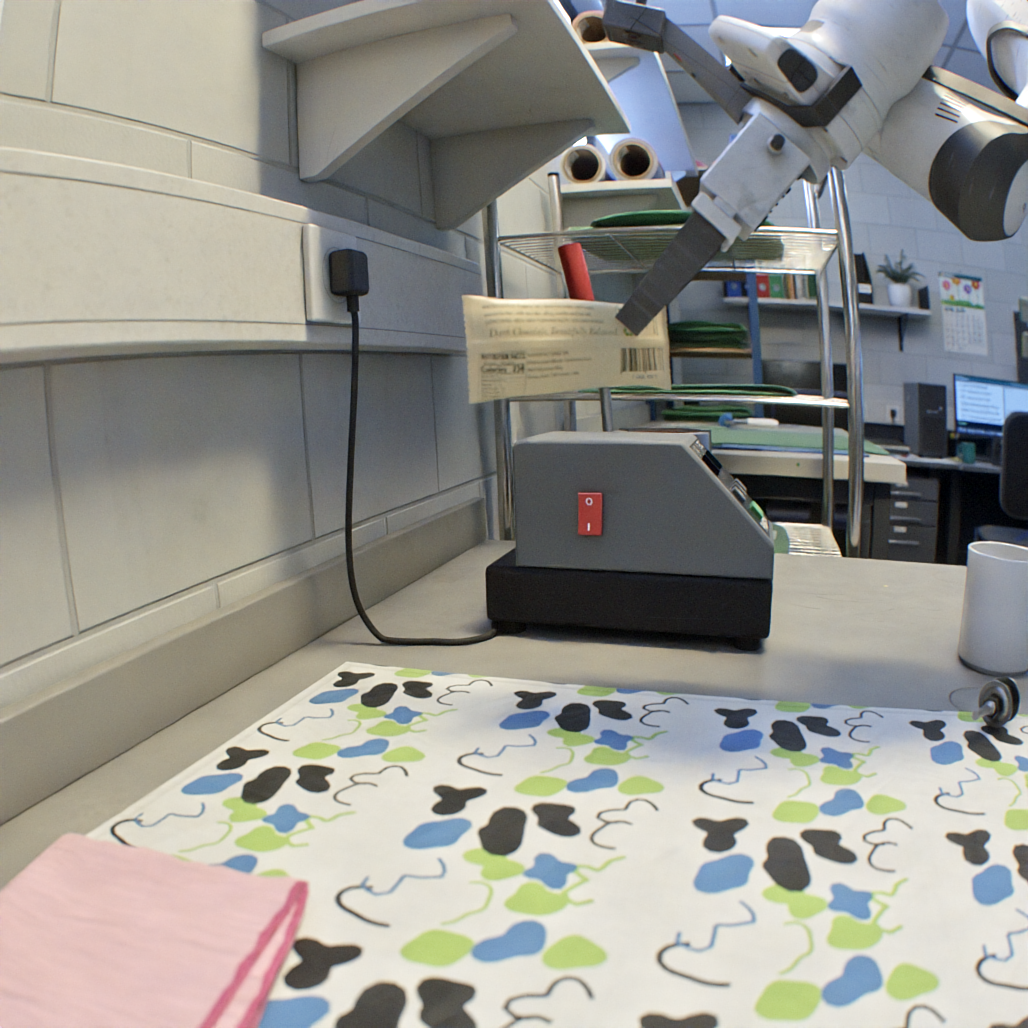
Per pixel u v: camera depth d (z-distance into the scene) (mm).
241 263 544
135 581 545
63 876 330
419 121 868
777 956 270
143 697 528
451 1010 270
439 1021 265
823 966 257
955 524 3204
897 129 382
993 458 2863
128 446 529
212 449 615
